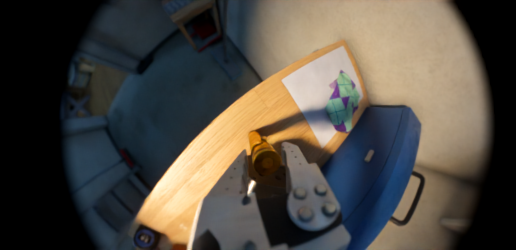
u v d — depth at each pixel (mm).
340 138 230
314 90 180
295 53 397
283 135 174
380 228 73
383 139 152
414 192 131
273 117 163
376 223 78
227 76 869
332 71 190
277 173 138
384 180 103
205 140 132
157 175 699
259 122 156
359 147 186
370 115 224
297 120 178
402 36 76
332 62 187
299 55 390
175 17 268
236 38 670
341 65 198
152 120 635
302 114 180
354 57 218
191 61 705
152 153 664
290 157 80
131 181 395
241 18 419
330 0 131
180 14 276
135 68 398
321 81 183
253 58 744
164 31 413
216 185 51
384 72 170
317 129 197
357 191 125
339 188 152
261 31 422
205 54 742
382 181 105
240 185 53
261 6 276
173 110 725
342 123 212
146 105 580
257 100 150
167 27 405
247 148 156
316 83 180
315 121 192
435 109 79
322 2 148
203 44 707
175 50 603
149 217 89
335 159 209
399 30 72
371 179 121
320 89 185
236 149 151
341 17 153
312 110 185
